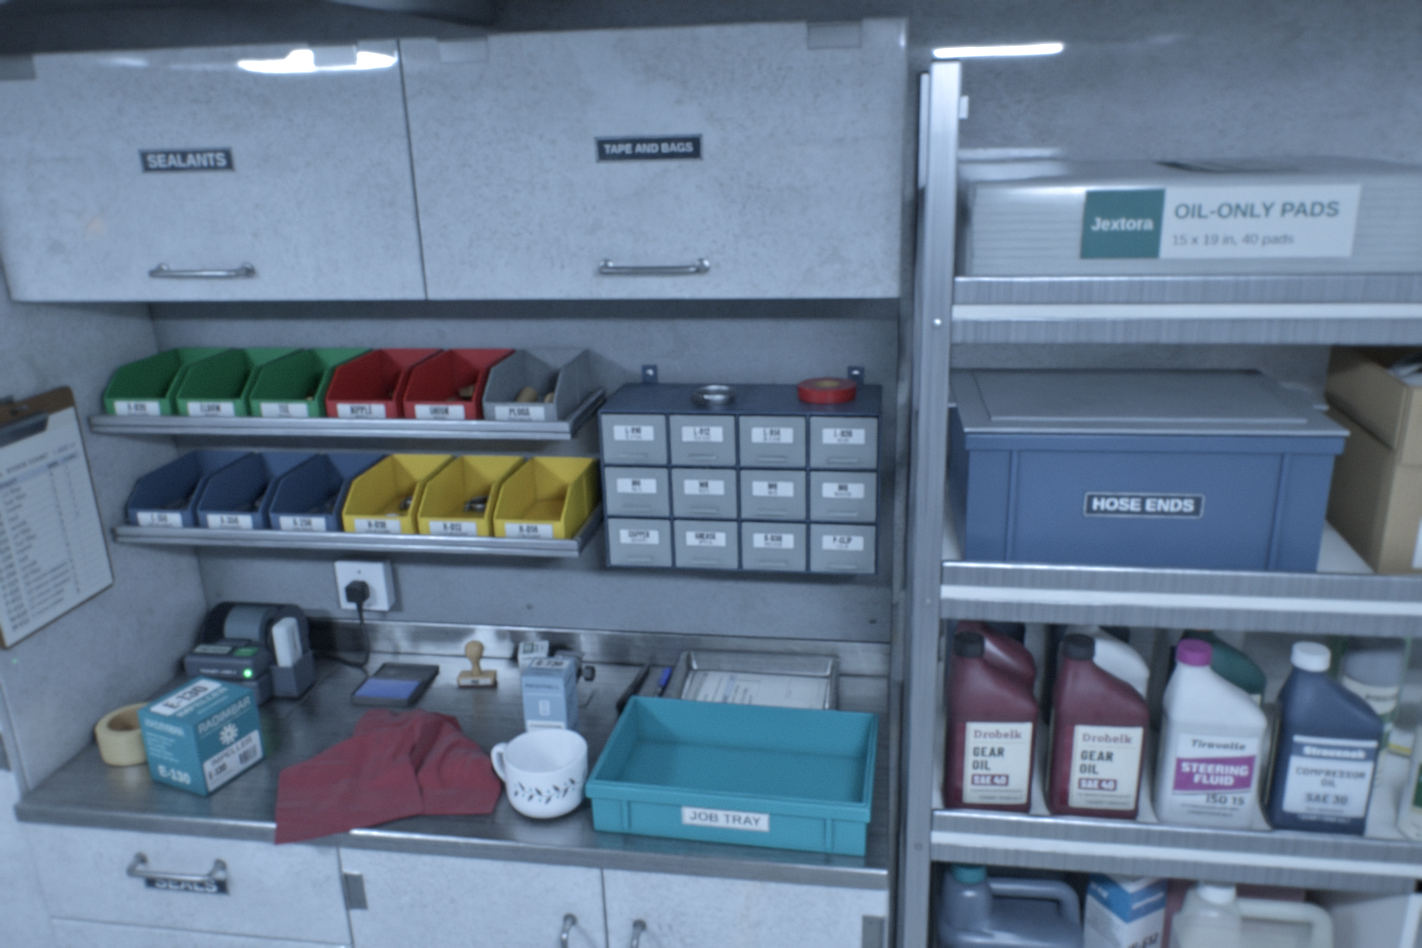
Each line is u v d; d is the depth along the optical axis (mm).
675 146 1299
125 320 1733
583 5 1549
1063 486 1247
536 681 1565
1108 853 1327
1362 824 1311
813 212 1298
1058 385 1389
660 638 1832
